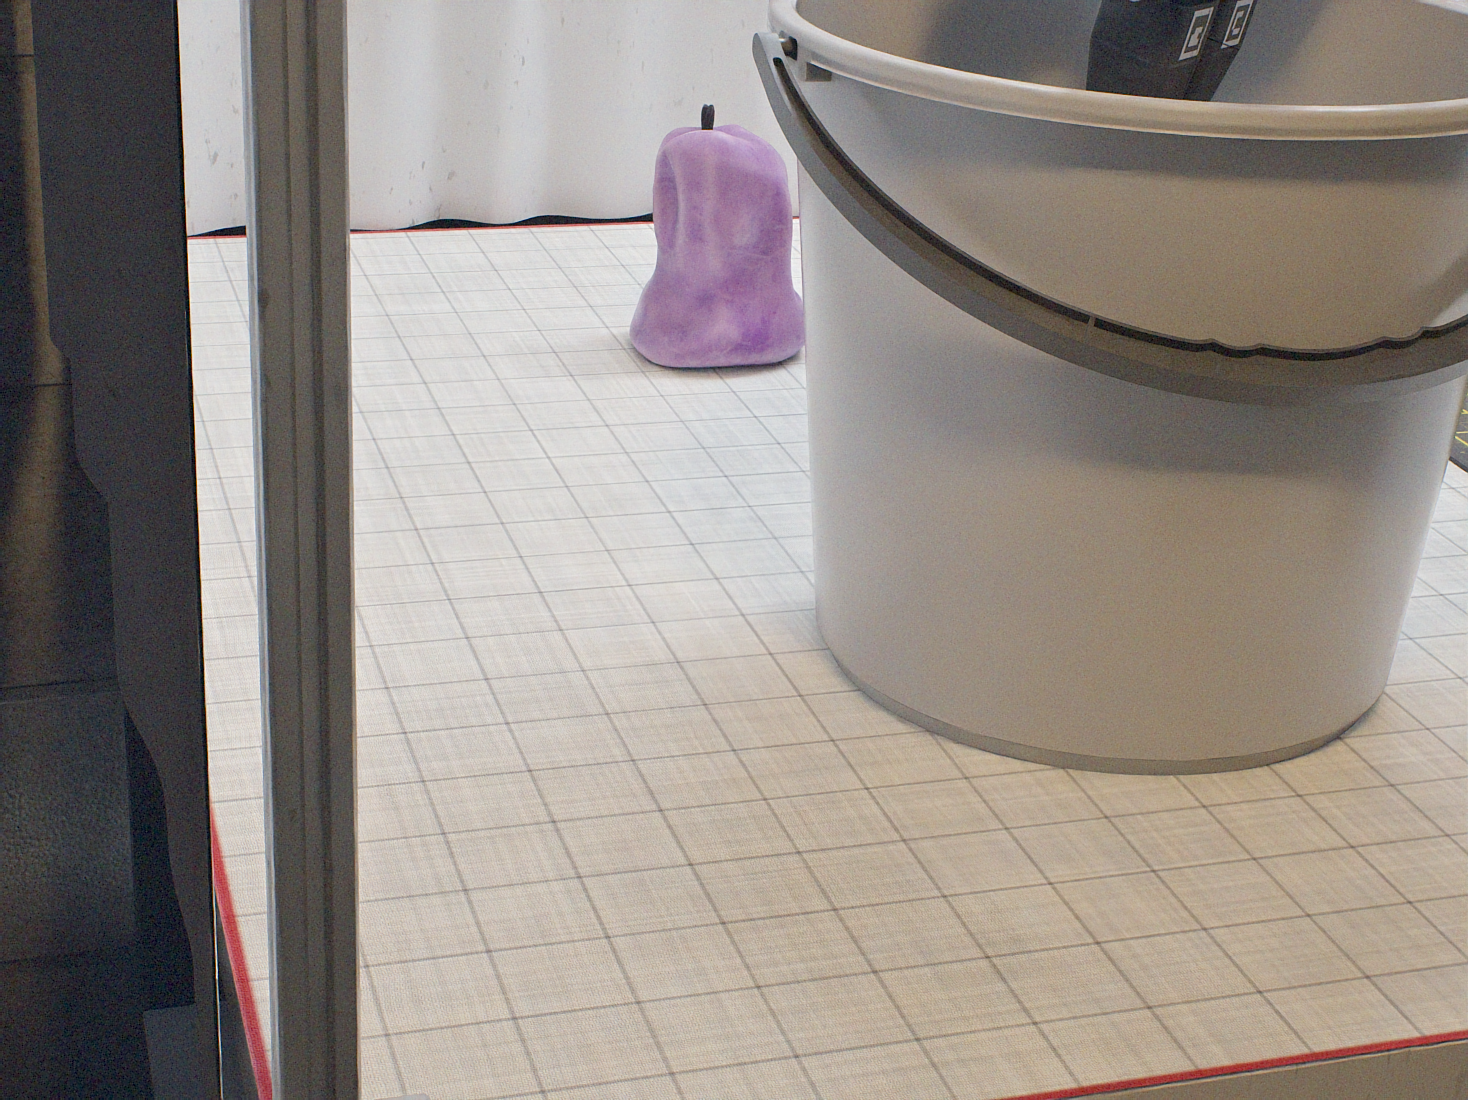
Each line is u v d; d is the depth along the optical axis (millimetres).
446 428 1152
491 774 844
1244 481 811
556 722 883
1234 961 758
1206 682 847
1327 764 883
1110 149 761
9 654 1555
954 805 841
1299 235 772
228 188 1432
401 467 1104
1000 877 798
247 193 538
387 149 1435
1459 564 1062
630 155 1490
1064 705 854
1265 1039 720
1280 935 774
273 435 546
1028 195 777
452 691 901
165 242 579
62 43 1003
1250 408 798
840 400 870
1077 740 859
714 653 942
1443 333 807
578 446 1139
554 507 1069
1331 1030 726
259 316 536
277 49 514
